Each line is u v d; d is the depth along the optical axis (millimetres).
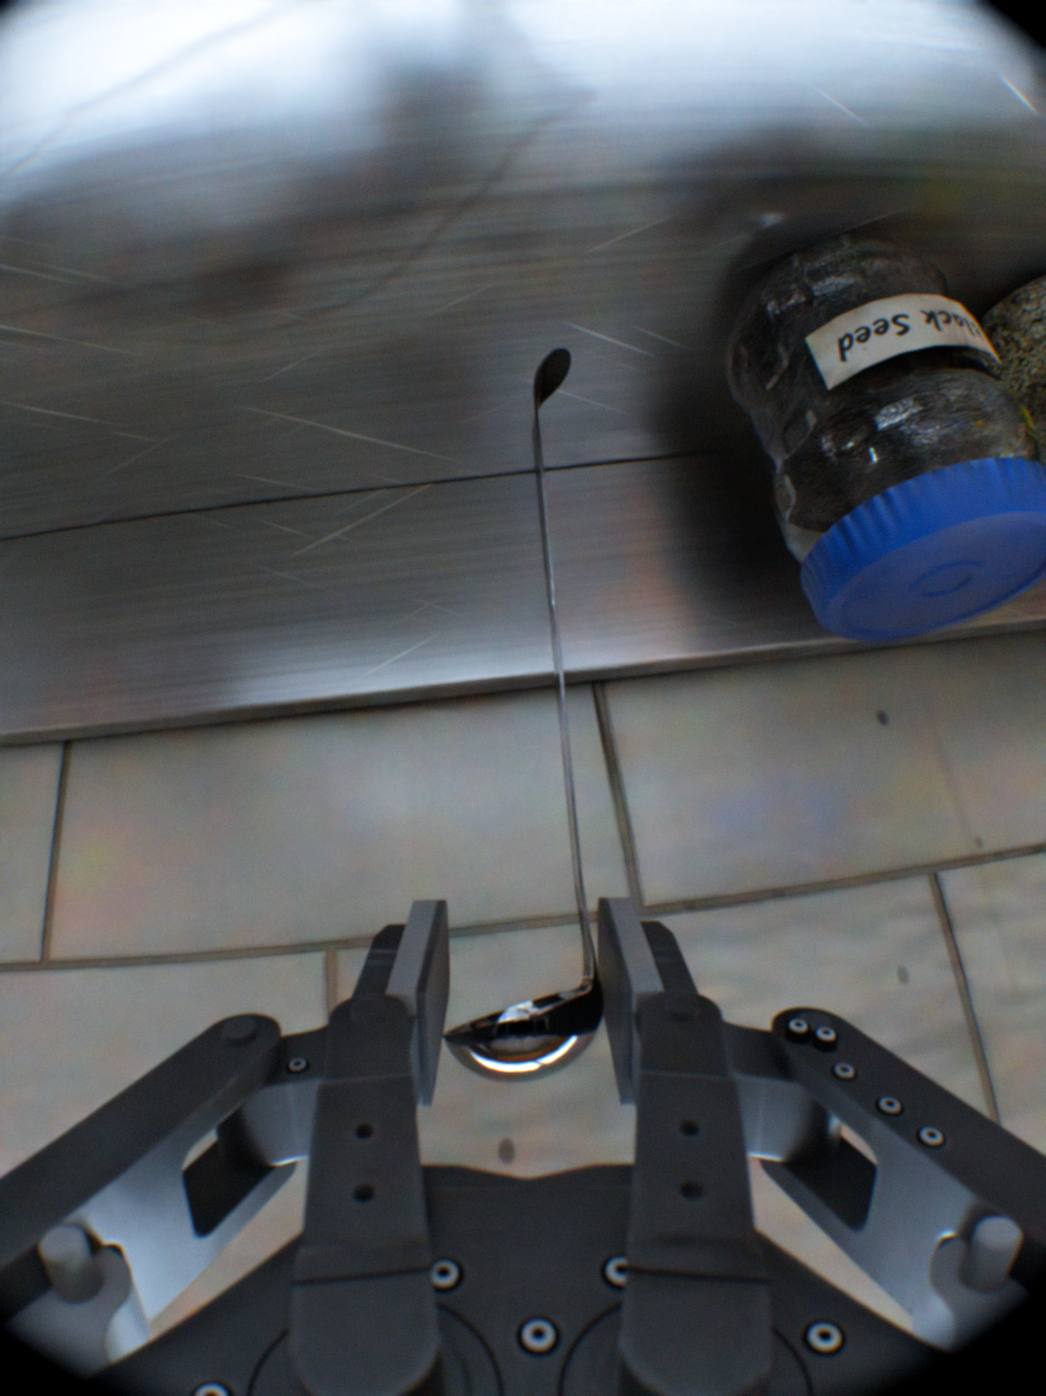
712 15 144
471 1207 73
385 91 155
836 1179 93
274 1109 98
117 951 228
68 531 284
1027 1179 68
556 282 209
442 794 246
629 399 256
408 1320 52
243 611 264
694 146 174
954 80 156
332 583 267
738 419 271
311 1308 53
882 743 247
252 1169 99
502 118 164
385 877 235
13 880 238
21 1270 61
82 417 234
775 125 169
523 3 140
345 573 269
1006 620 250
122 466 258
